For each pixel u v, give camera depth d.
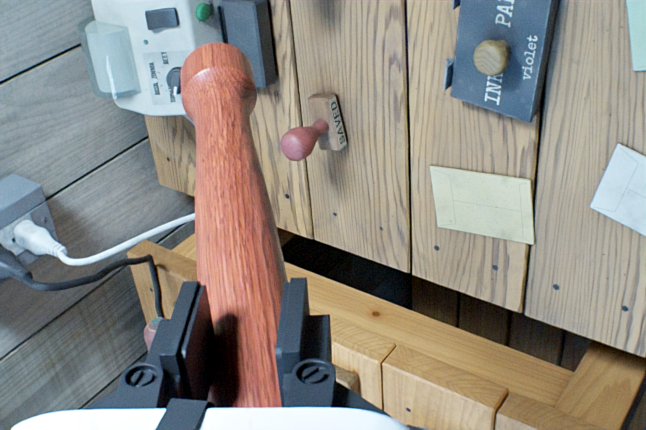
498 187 0.602
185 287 0.241
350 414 0.169
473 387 0.661
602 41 0.492
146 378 0.207
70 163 0.804
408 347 0.774
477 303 1.444
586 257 0.587
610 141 0.526
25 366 0.826
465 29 0.531
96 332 0.905
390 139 0.647
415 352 0.704
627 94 0.500
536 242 0.610
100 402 0.207
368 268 1.449
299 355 0.209
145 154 0.893
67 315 0.859
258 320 0.254
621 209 0.544
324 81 0.658
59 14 0.739
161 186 0.930
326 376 0.206
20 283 0.791
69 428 0.170
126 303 0.935
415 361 0.694
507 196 0.601
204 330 0.240
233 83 0.371
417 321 0.805
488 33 0.522
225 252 0.279
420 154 0.637
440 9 0.554
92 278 0.680
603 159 0.536
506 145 0.581
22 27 0.708
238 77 0.374
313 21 0.632
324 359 0.217
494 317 1.435
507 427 0.636
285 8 0.643
